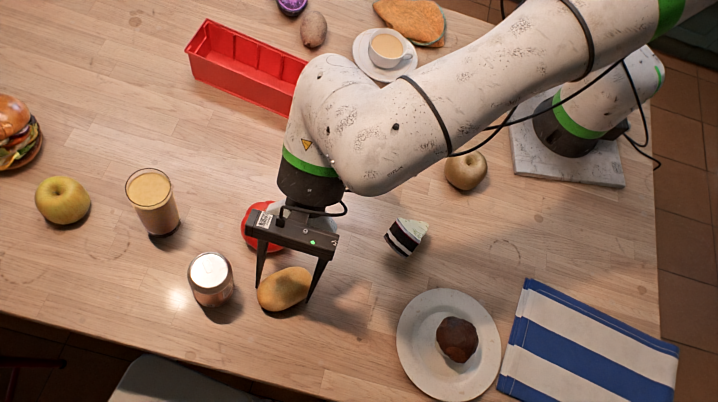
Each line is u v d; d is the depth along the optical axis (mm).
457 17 1239
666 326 2042
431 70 535
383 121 516
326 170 658
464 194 1031
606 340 949
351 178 526
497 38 541
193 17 1078
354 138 518
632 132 1196
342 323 872
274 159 977
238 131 986
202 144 959
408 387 850
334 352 849
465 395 846
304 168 658
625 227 1078
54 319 786
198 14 1084
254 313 849
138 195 754
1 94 830
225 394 1026
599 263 1027
